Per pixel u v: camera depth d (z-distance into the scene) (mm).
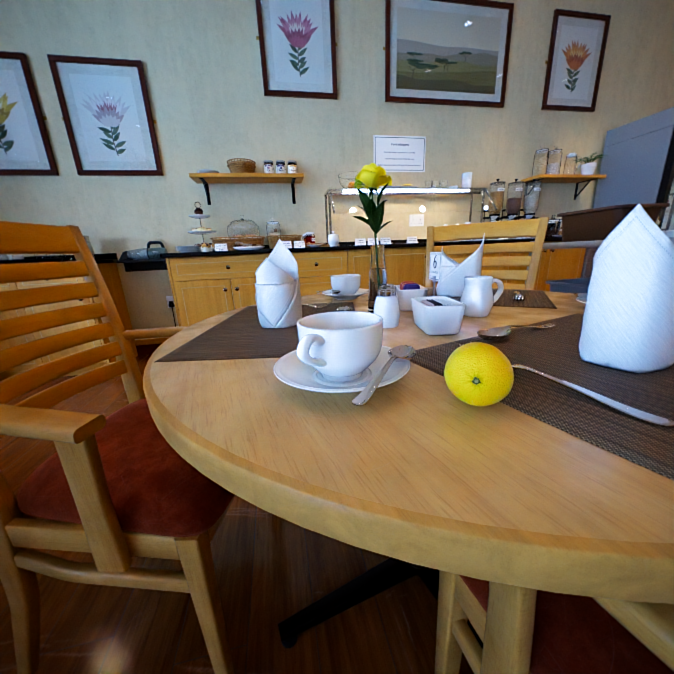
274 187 2689
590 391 271
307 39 2438
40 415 425
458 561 155
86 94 2257
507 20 2693
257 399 300
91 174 2379
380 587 749
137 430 695
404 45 2585
